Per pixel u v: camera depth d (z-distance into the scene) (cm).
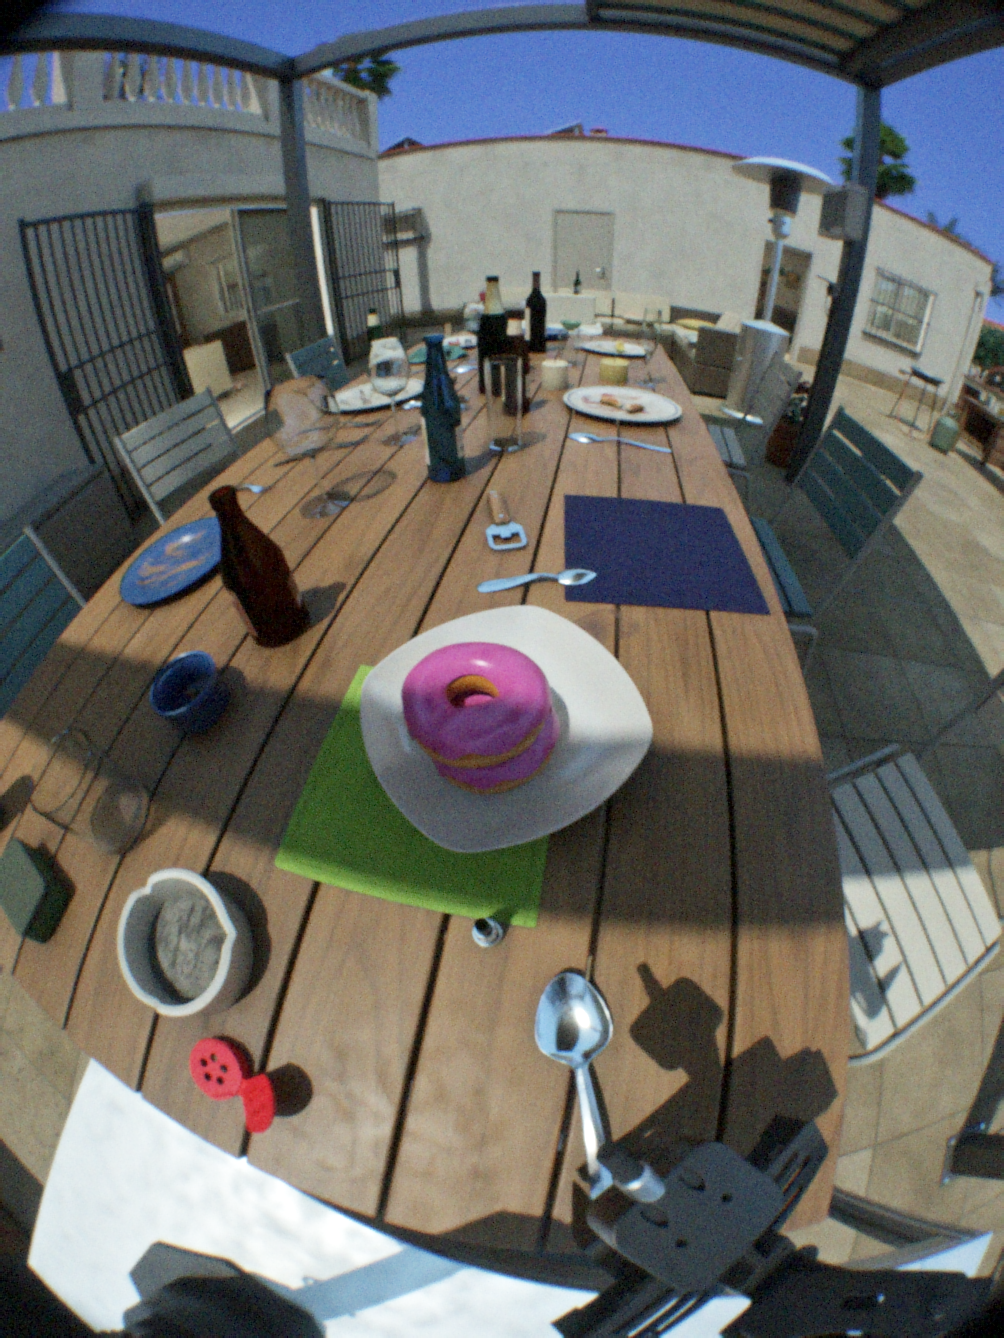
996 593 175.3
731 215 434.4
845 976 22.4
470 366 118.5
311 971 24.1
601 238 510.2
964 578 182.1
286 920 26.4
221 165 165.3
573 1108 18.7
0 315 81.8
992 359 652.9
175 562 55.2
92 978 19.7
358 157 309.4
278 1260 9.2
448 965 25.2
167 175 129.8
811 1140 10.1
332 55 71.8
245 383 454.1
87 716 37.1
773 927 25.9
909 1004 37.8
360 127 288.9
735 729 37.4
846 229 112.8
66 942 20.9
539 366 121.4
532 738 29.6
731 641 44.4
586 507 61.3
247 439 300.4
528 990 24.2
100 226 110.8
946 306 407.3
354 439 82.5
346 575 51.8
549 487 65.6
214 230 382.8
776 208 184.6
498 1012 23.2
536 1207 13.6
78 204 85.0
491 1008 23.3
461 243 539.9
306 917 27.2
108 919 23.5
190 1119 14.5
